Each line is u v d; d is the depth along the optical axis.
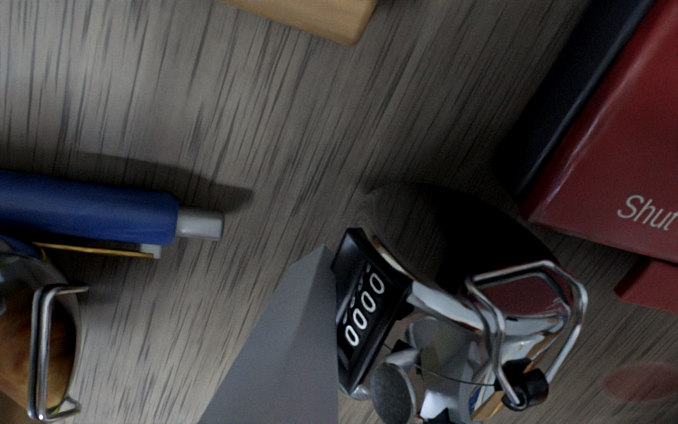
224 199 0.117
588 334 0.163
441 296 0.088
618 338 0.167
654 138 0.099
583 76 0.100
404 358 0.091
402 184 0.114
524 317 0.090
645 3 0.091
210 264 0.127
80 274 0.123
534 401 0.093
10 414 0.097
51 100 0.100
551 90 0.107
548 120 0.106
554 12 0.104
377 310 0.094
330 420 0.073
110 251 0.107
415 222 0.103
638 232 0.112
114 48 0.096
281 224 0.123
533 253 0.108
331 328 0.088
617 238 0.112
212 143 0.109
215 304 0.134
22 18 0.091
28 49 0.094
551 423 0.189
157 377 0.146
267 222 0.122
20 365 0.098
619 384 0.181
